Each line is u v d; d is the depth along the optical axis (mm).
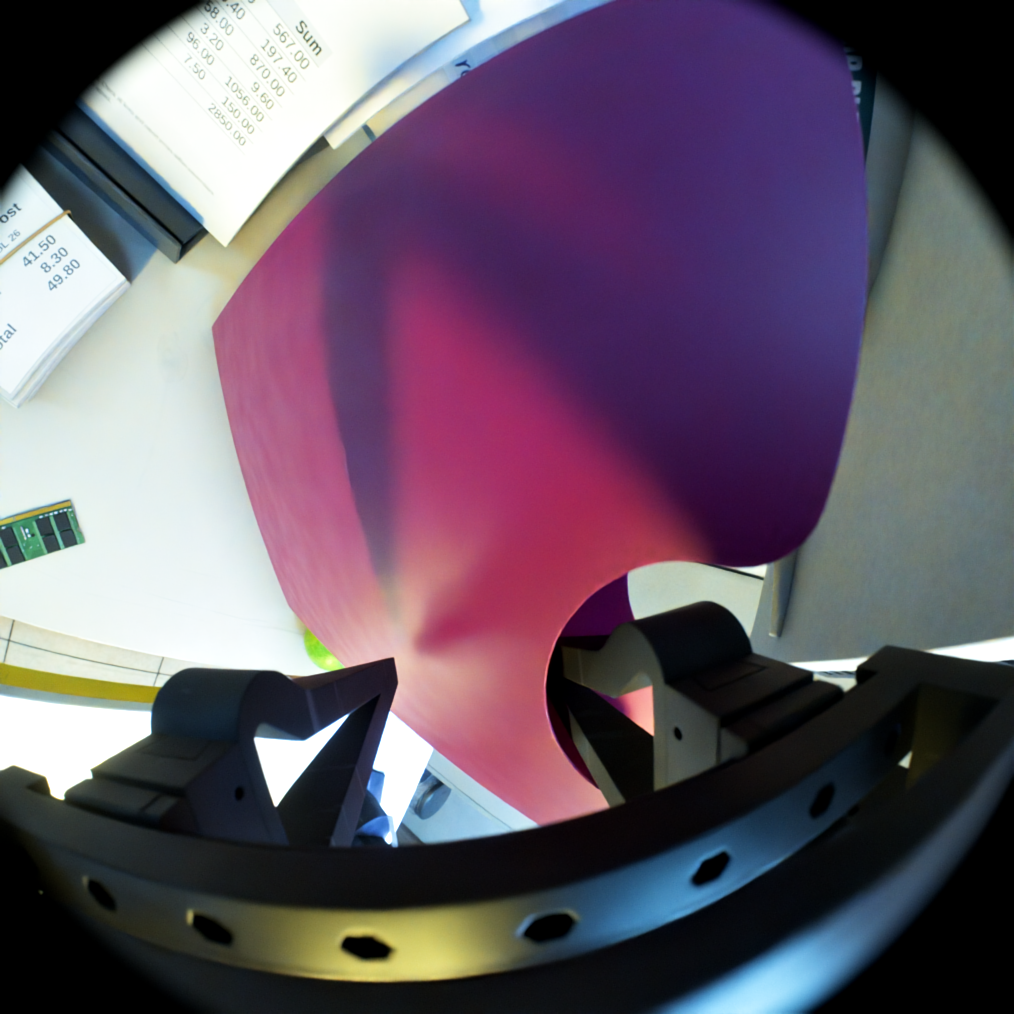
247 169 112
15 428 91
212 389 189
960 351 70
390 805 553
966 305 61
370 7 51
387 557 95
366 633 138
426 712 133
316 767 65
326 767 65
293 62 67
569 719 81
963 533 69
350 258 65
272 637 267
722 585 820
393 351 65
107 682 524
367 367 72
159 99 64
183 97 67
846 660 138
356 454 87
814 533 249
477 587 72
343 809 55
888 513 130
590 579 53
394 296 60
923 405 101
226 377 174
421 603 91
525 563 61
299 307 86
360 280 65
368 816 398
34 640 448
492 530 63
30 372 83
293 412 109
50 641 485
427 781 1586
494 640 76
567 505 51
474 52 130
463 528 68
